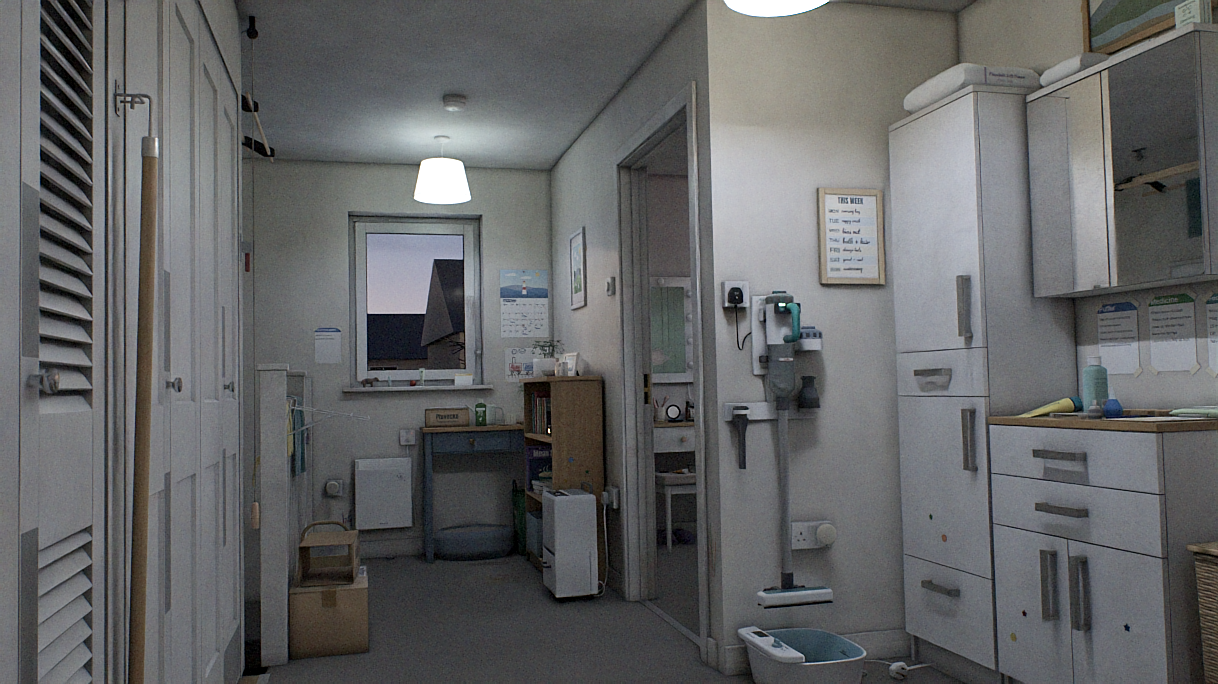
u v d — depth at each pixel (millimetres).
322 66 3881
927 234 3081
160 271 1997
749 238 3206
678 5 3336
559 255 5591
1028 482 2634
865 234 3306
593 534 4228
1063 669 2511
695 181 3299
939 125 3011
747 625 3139
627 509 4224
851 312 3294
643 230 4298
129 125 1714
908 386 3197
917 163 3131
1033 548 2618
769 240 3225
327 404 5422
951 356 2963
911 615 3193
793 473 3208
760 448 3181
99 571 1486
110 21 1573
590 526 4226
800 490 3212
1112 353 2766
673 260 6016
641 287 4283
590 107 4532
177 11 2215
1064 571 2503
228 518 3017
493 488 5650
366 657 3407
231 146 3177
